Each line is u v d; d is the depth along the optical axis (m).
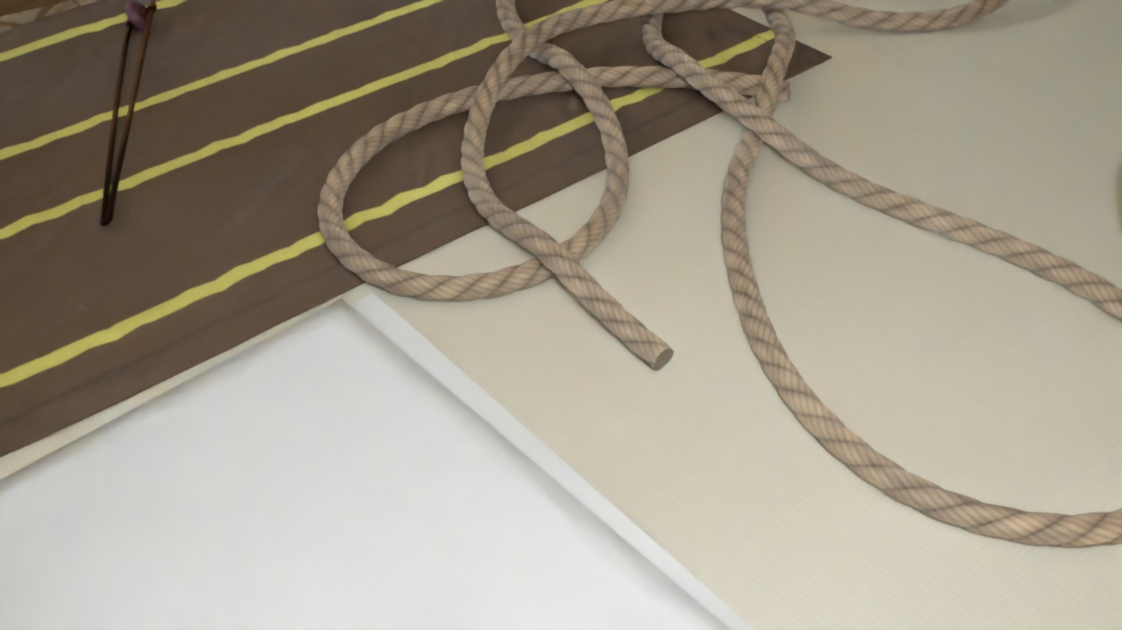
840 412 0.306
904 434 0.299
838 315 0.336
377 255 0.361
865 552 0.271
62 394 0.319
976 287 0.343
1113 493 0.283
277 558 0.253
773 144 0.387
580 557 0.251
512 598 0.243
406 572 0.249
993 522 0.269
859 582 0.265
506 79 0.421
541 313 0.340
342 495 0.266
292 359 0.301
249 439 0.280
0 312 0.346
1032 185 0.382
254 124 0.423
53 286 0.355
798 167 0.394
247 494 0.267
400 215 0.377
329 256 0.362
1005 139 0.404
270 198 0.387
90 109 0.435
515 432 0.280
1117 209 0.371
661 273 0.353
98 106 0.436
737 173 0.378
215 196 0.389
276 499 0.265
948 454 0.294
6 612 0.244
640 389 0.315
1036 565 0.267
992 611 0.258
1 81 0.453
